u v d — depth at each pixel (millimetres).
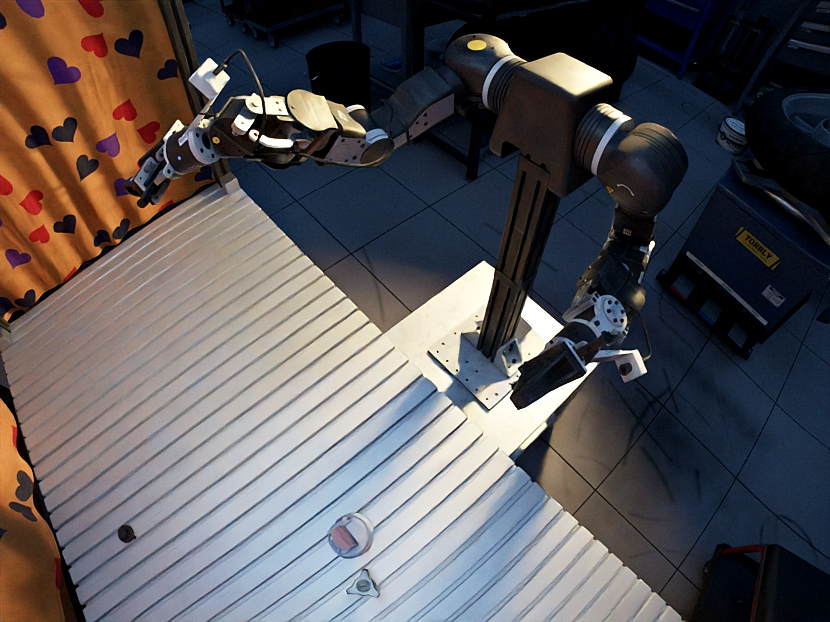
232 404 823
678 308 1849
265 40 3308
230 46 3288
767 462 1434
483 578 659
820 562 1230
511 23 1962
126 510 692
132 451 764
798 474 1398
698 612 1067
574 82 536
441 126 2382
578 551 677
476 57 617
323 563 670
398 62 2557
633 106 2789
